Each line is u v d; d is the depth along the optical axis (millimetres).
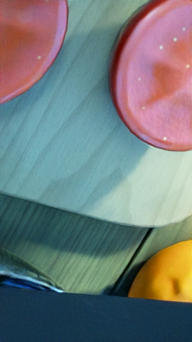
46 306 51
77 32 257
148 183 301
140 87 243
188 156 302
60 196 288
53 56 225
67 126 274
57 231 316
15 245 311
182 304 53
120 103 242
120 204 301
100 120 278
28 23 217
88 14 255
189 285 306
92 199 294
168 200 309
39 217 309
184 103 252
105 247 331
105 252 332
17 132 267
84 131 277
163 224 315
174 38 239
